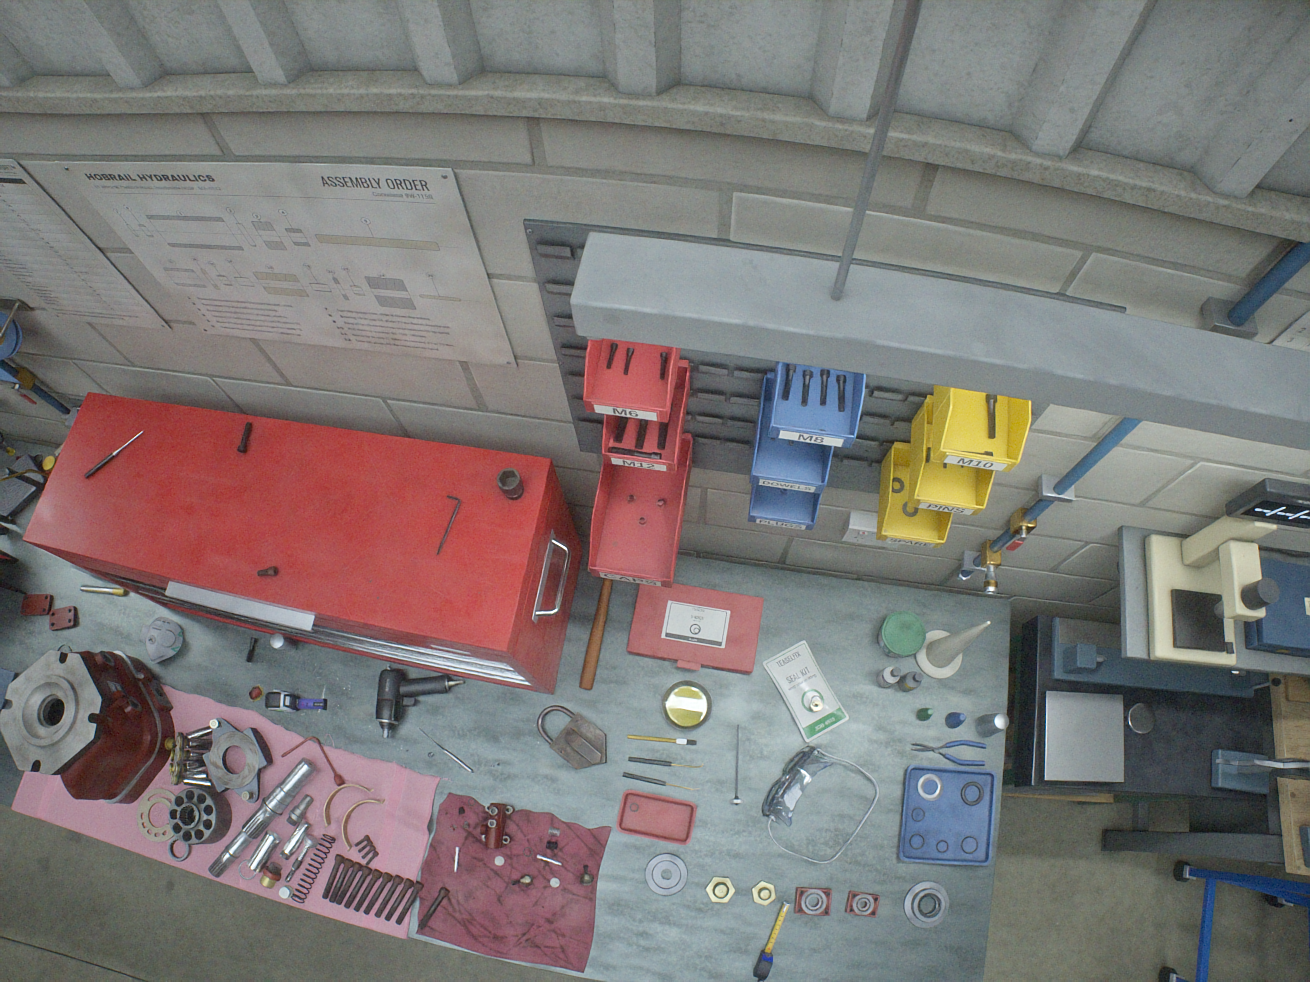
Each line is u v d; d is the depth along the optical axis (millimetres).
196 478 1335
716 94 665
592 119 690
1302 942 2093
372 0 624
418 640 1277
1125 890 2194
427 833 1532
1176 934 2125
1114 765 1511
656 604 1697
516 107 688
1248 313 727
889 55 590
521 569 1255
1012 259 793
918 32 576
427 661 1556
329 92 693
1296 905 2137
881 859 1499
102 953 2173
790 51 621
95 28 647
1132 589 1298
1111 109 595
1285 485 987
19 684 1393
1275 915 2128
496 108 692
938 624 1698
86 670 1406
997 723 1513
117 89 718
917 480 1044
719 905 1474
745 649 1652
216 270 1059
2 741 1610
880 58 584
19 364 1534
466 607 1231
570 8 614
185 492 1324
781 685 1640
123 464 1352
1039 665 1649
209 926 2217
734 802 1538
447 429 1467
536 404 1313
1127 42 518
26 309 1259
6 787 1565
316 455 1347
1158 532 1340
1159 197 630
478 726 1635
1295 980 2052
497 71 689
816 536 1658
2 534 1820
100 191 910
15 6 661
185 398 1547
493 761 1604
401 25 648
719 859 1513
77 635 1721
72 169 873
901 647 1621
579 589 1755
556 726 1633
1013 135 644
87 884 2262
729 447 1327
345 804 1563
